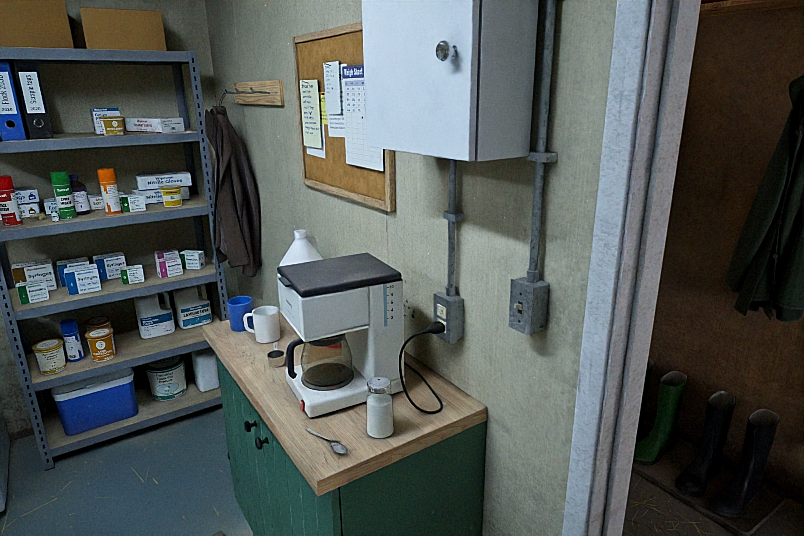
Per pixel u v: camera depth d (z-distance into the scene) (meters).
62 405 2.428
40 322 2.551
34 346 2.345
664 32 0.813
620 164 0.867
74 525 2.097
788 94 1.923
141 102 2.552
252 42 2.170
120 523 2.103
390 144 1.125
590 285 0.960
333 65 1.582
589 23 0.880
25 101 2.061
